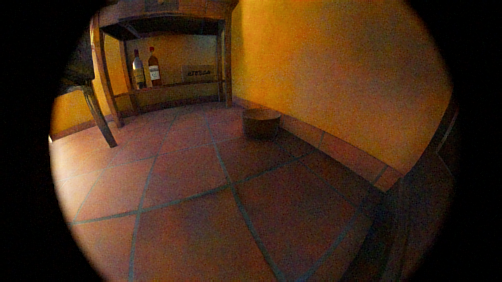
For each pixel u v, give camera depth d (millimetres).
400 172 152
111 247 70
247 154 324
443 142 55
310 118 367
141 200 158
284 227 152
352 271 72
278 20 341
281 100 477
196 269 91
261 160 302
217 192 206
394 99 145
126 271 56
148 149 313
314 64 293
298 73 358
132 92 467
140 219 127
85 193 116
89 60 122
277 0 298
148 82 704
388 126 168
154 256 89
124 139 363
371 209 157
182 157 293
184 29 588
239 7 552
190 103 989
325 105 305
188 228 138
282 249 123
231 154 320
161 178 217
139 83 546
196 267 93
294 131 448
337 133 291
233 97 1044
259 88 611
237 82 884
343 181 232
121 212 124
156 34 527
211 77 756
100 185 151
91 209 98
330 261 100
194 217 156
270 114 473
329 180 238
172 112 752
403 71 113
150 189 185
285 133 463
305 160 307
